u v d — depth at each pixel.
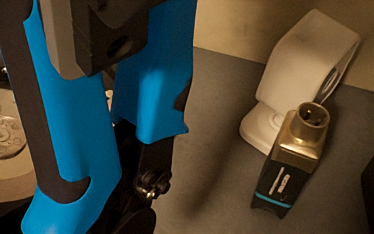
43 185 0.186
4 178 0.376
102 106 0.170
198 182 0.424
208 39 0.503
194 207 0.411
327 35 0.392
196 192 0.419
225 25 0.489
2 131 0.394
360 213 0.431
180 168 0.429
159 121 0.205
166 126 0.212
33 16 0.130
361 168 0.456
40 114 0.156
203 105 0.468
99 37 0.126
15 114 0.407
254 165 0.441
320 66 0.375
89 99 0.163
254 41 0.496
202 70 0.491
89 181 0.186
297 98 0.393
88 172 0.182
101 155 0.184
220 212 0.412
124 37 0.135
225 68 0.497
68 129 0.162
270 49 0.500
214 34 0.498
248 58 0.511
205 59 0.499
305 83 0.382
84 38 0.127
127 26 0.129
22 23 0.132
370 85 0.510
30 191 0.371
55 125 0.159
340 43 0.389
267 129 0.449
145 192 0.231
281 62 0.384
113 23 0.095
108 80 0.443
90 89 0.161
